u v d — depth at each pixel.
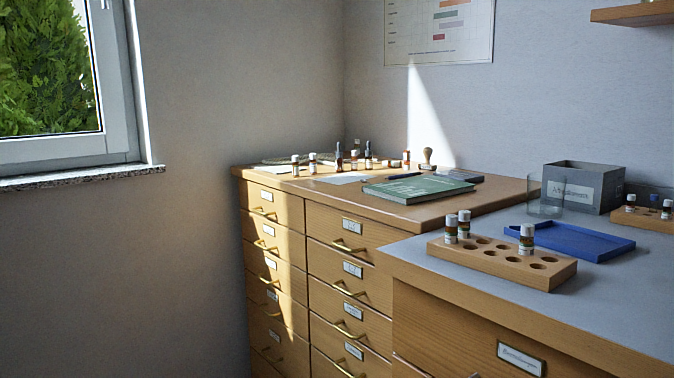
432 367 0.757
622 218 0.888
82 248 1.284
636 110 0.994
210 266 1.533
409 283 0.735
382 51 1.568
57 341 1.282
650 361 0.471
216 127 1.470
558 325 0.545
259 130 1.565
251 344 1.603
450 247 0.725
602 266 0.696
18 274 1.200
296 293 1.301
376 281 1.013
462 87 1.336
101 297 1.336
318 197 1.121
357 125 1.728
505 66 1.220
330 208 1.109
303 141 1.682
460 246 0.729
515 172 1.242
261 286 1.472
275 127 1.602
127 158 1.414
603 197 0.950
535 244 0.794
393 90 1.555
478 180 1.183
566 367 0.571
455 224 0.736
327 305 1.183
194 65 1.396
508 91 1.223
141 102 1.355
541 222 0.868
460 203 0.990
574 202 0.988
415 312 0.770
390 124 1.590
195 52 1.391
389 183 1.122
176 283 1.469
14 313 1.209
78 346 1.318
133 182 1.340
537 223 0.862
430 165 1.346
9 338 1.210
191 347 1.536
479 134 1.314
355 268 1.061
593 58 1.046
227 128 1.493
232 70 1.473
